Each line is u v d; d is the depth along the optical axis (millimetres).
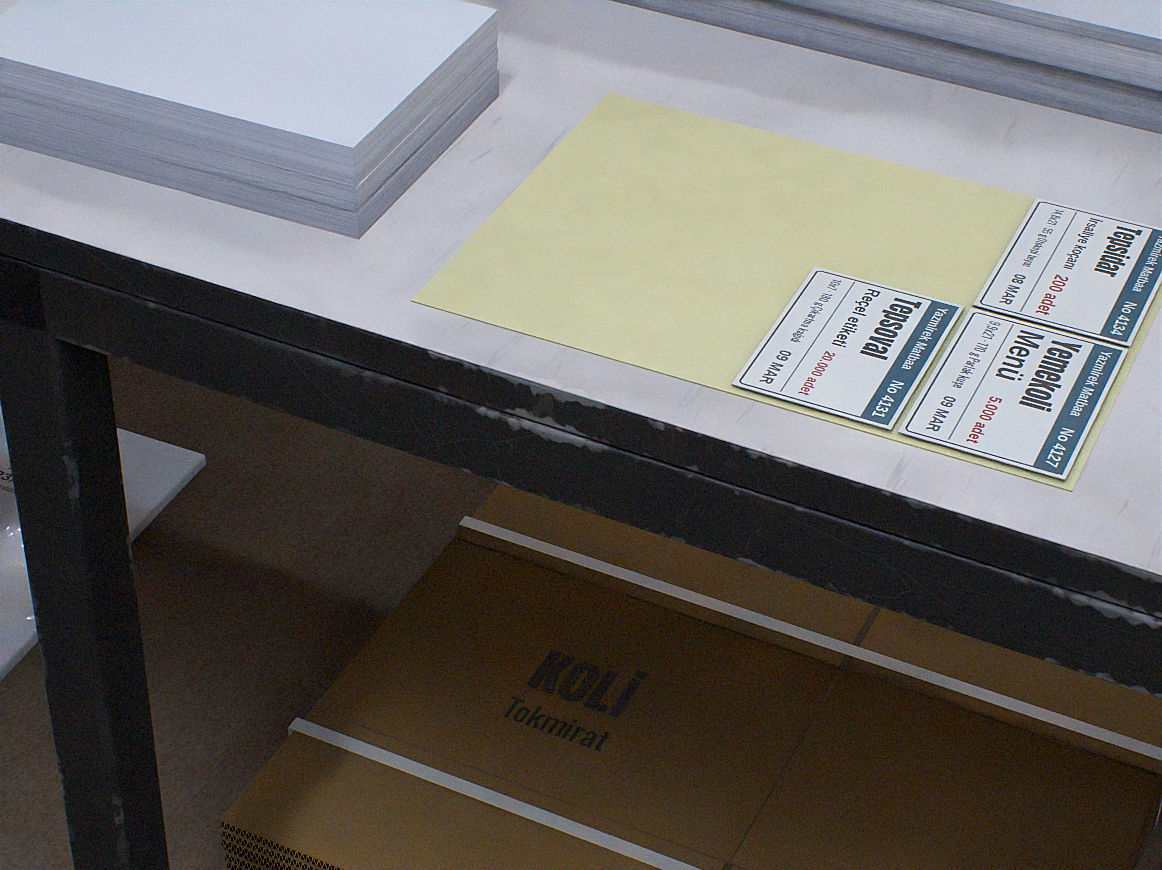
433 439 1017
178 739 1749
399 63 1088
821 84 1180
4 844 1662
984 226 1075
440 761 1641
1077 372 981
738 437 943
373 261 1040
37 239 1060
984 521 907
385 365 1005
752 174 1107
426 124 1090
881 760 1652
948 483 923
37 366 1109
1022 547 905
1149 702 1707
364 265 1038
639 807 1610
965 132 1145
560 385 969
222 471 2008
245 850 1597
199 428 2056
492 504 1871
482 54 1132
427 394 1003
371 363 1008
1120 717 1693
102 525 1182
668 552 1828
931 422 950
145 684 1273
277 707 1779
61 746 1277
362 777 1627
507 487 1888
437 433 1014
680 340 996
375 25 1117
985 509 910
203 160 1065
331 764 1636
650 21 1231
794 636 1752
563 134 1134
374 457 2029
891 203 1089
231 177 1064
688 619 1766
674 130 1138
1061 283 1035
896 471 928
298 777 1625
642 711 1686
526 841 1583
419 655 1727
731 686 1709
